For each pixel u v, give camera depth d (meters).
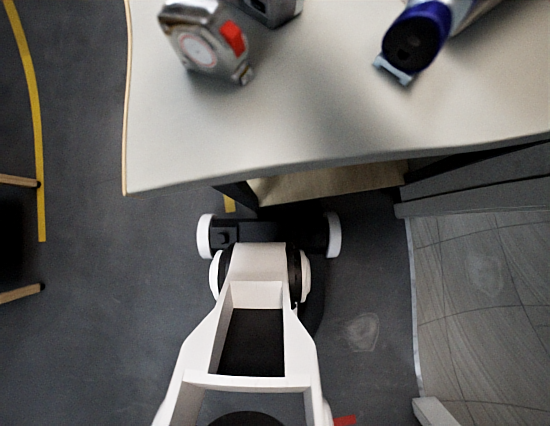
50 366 0.998
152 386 0.974
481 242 0.996
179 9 0.110
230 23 0.114
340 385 0.954
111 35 1.169
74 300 1.025
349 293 0.999
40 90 1.146
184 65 0.165
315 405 0.158
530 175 0.395
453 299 0.975
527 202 0.397
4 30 1.179
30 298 1.033
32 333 1.016
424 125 0.163
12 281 1.044
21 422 0.981
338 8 0.175
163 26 0.123
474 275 0.982
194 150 0.165
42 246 1.058
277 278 0.335
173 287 1.022
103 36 1.169
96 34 1.172
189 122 0.167
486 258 0.988
